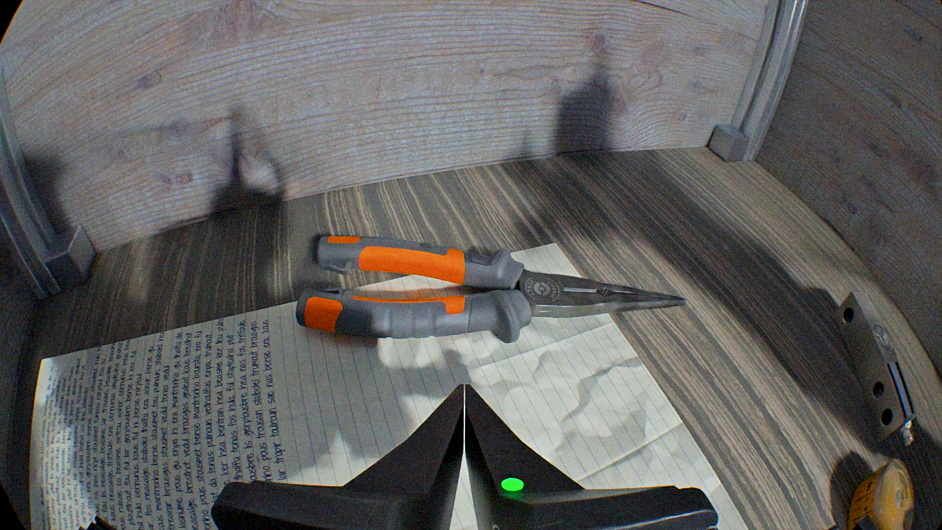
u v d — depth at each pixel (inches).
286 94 9.14
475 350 8.17
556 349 8.34
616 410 7.33
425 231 10.77
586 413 7.26
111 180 7.80
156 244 9.43
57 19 3.54
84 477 4.08
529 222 11.44
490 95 11.69
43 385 5.03
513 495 2.36
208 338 7.51
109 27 5.03
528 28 10.45
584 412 7.28
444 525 3.13
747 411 7.27
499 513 2.46
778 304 9.85
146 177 8.47
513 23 10.18
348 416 6.80
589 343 8.51
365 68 9.60
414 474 2.70
